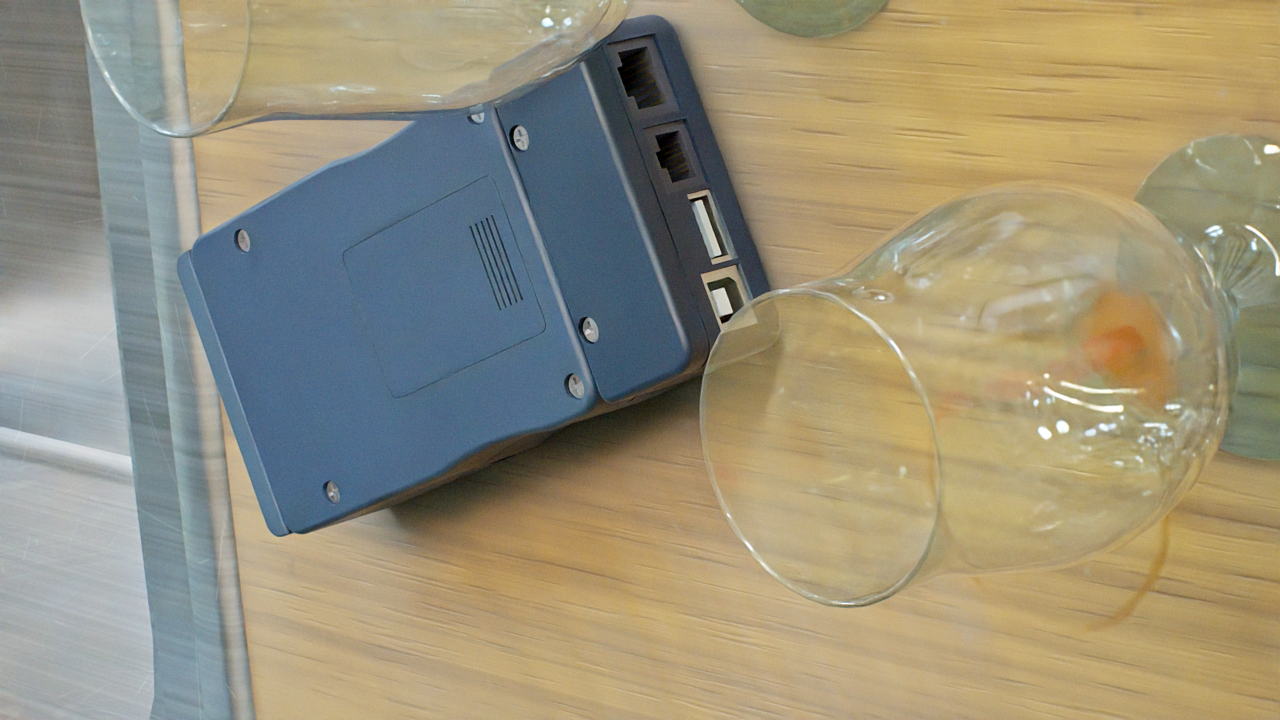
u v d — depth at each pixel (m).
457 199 0.674
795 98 0.644
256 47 0.760
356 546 0.773
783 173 0.650
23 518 1.105
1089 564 0.616
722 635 0.691
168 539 0.823
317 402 0.720
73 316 1.143
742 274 0.652
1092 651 0.620
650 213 0.640
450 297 0.682
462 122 0.668
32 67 1.129
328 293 0.709
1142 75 0.583
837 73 0.634
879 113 0.629
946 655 0.647
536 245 0.660
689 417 0.684
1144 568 0.606
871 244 0.638
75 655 0.972
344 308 0.706
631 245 0.641
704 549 0.689
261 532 0.798
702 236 0.647
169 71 0.780
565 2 0.684
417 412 0.697
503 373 0.675
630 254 0.642
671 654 0.703
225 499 0.804
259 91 0.762
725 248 0.652
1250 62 0.566
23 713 0.931
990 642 0.638
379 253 0.695
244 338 0.733
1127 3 0.582
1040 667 0.630
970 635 0.641
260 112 0.764
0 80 1.145
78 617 1.004
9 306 1.171
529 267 0.663
